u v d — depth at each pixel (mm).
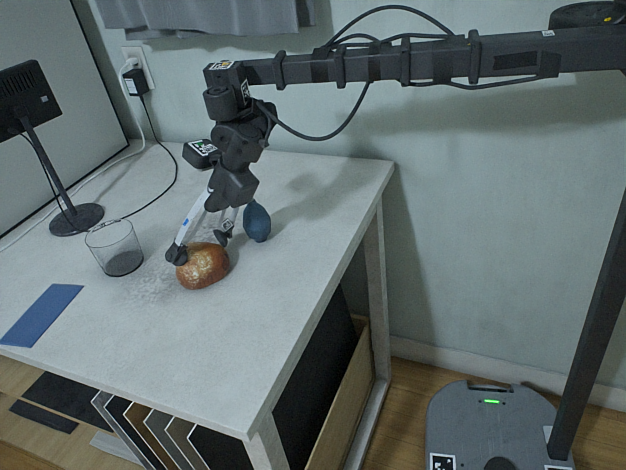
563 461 1129
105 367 756
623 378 1305
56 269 979
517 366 1424
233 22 984
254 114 700
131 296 883
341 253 902
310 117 1190
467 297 1347
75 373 755
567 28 644
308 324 785
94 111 1288
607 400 1366
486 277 1279
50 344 812
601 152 972
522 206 1113
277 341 753
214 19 987
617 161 971
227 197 753
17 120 972
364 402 1427
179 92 1304
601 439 1315
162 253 976
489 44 635
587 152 983
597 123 942
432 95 1037
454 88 1009
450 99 1027
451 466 1154
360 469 1321
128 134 1483
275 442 753
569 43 615
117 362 761
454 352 1494
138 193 1185
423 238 1282
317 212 1019
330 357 1239
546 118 974
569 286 1195
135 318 835
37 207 1175
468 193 1147
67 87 1204
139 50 1265
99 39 1301
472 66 648
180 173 1240
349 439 1342
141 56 1275
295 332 763
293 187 1113
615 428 1334
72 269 972
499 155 1060
